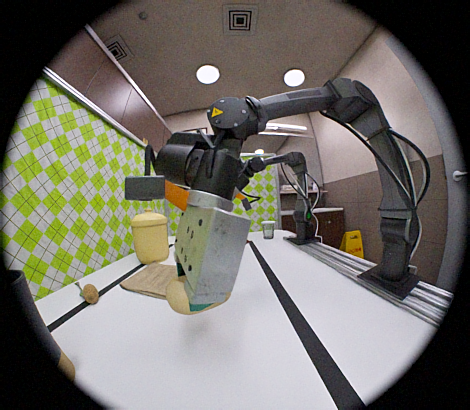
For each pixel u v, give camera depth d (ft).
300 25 1.263
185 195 0.457
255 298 0.842
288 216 4.149
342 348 0.281
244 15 1.208
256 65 3.021
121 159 1.591
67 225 0.699
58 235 0.579
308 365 0.267
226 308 0.749
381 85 1.344
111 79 1.234
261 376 0.266
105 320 0.425
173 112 5.304
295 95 0.462
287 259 1.495
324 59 2.187
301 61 2.551
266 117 0.495
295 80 3.388
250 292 0.927
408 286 0.323
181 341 0.449
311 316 0.555
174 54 2.230
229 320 0.633
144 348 0.348
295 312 0.625
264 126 0.528
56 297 0.358
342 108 0.503
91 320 0.371
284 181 5.470
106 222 1.305
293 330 0.489
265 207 3.473
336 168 4.446
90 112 0.796
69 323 0.256
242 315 0.673
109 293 0.698
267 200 3.473
